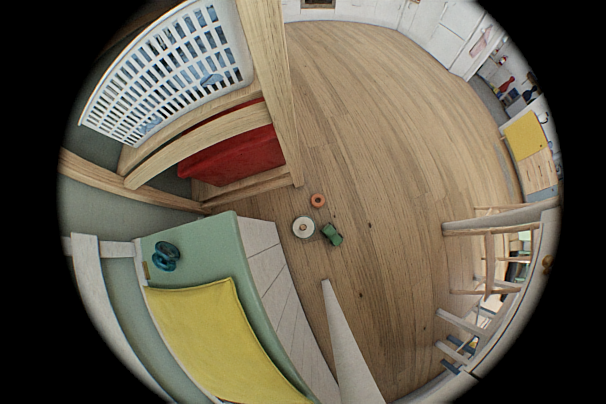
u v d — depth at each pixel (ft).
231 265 0.692
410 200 2.270
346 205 2.258
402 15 3.564
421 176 2.381
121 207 0.657
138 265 0.632
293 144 1.125
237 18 0.284
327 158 2.440
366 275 1.998
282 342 0.765
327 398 0.624
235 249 0.714
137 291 0.534
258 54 0.386
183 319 0.467
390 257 2.055
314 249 2.106
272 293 1.075
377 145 2.512
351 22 4.720
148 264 0.648
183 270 0.666
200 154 1.235
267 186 2.017
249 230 1.124
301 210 2.244
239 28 0.339
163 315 0.446
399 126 2.646
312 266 2.045
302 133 2.561
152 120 0.543
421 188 2.325
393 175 2.376
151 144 0.635
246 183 1.965
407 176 2.378
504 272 1.615
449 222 2.003
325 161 2.427
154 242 0.697
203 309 0.512
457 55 2.683
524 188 1.873
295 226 2.000
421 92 3.031
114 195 0.582
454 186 2.335
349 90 2.868
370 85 2.952
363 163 2.423
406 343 1.568
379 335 1.689
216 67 0.492
